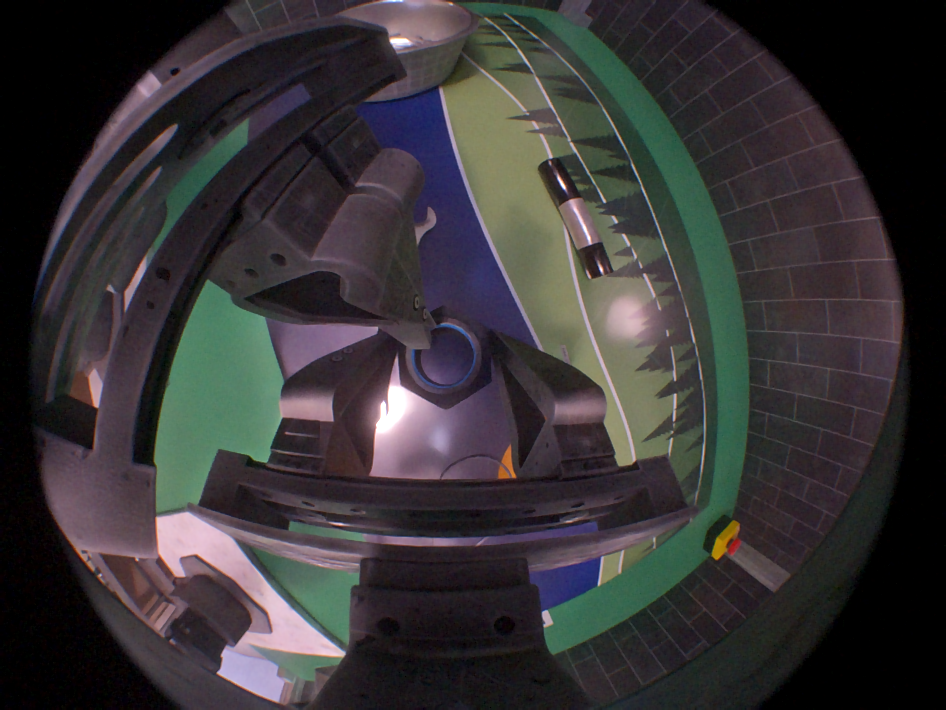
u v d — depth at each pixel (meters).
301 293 0.069
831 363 0.128
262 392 0.222
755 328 0.277
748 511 0.322
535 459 0.090
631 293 0.255
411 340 0.111
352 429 0.103
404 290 0.077
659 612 0.332
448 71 0.173
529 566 0.056
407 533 0.077
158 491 0.204
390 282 0.066
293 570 0.250
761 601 0.170
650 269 0.255
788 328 0.206
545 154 0.223
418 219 0.219
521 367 0.101
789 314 0.197
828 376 0.136
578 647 0.344
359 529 0.076
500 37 0.182
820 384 0.154
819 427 0.156
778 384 0.247
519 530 0.081
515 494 0.063
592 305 0.251
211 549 0.212
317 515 0.066
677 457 0.297
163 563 0.661
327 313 0.077
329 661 0.286
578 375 0.089
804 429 0.190
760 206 0.176
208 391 0.211
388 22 0.120
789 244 0.155
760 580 0.213
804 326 0.172
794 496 0.198
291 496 0.055
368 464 0.105
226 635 0.148
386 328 0.104
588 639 0.355
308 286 0.071
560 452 0.071
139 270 0.150
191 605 0.137
